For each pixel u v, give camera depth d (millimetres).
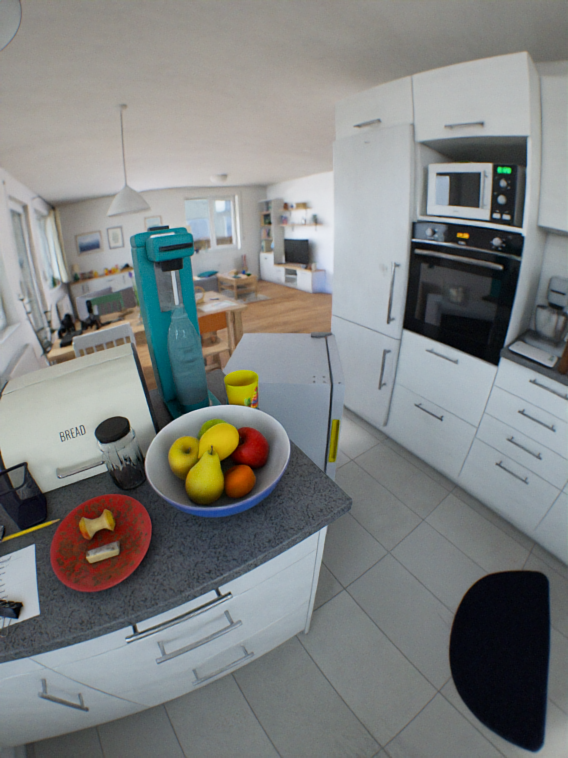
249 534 455
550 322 963
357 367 1976
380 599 1043
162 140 2503
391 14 708
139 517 464
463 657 735
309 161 4072
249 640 675
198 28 849
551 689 486
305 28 898
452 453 1470
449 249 1188
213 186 6114
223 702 712
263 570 522
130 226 5541
